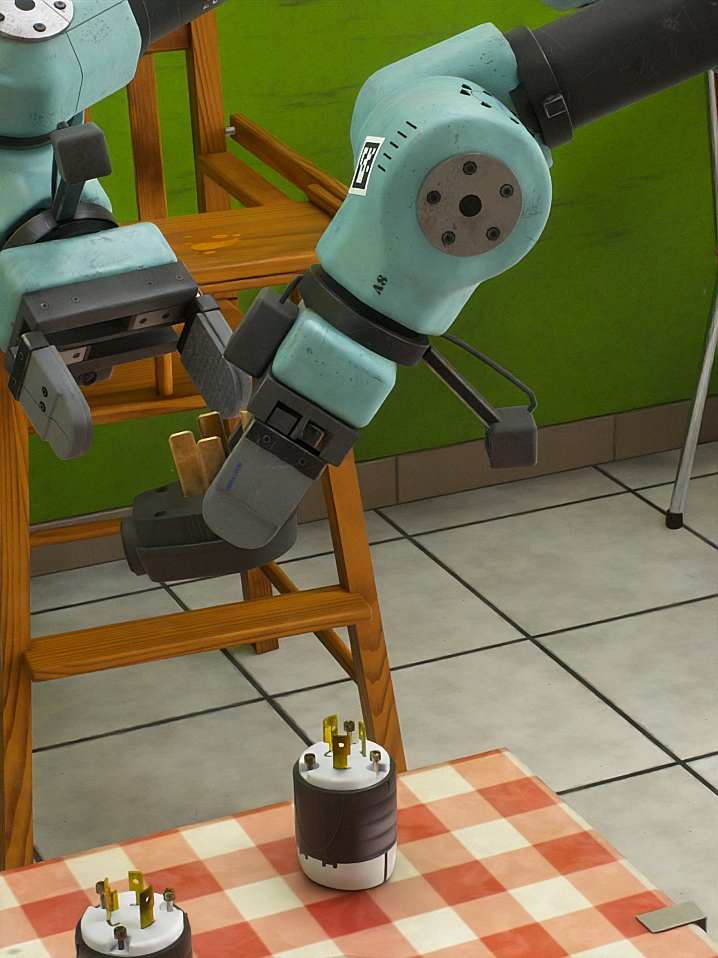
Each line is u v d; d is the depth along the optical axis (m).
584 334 3.799
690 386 3.923
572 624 3.332
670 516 3.628
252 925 1.280
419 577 3.494
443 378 1.148
